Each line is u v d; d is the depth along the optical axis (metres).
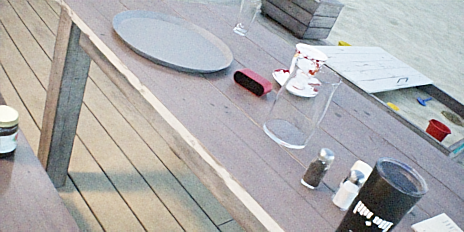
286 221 0.736
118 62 1.026
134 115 2.211
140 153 1.966
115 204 1.648
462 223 0.955
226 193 0.891
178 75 1.060
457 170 1.204
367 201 0.664
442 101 3.973
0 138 0.985
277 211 0.750
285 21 4.662
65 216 0.957
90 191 1.657
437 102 3.937
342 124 1.176
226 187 0.889
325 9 4.486
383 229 0.666
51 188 1.010
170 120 0.907
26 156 1.066
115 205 1.644
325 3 4.397
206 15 1.560
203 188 1.919
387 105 3.008
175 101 0.945
